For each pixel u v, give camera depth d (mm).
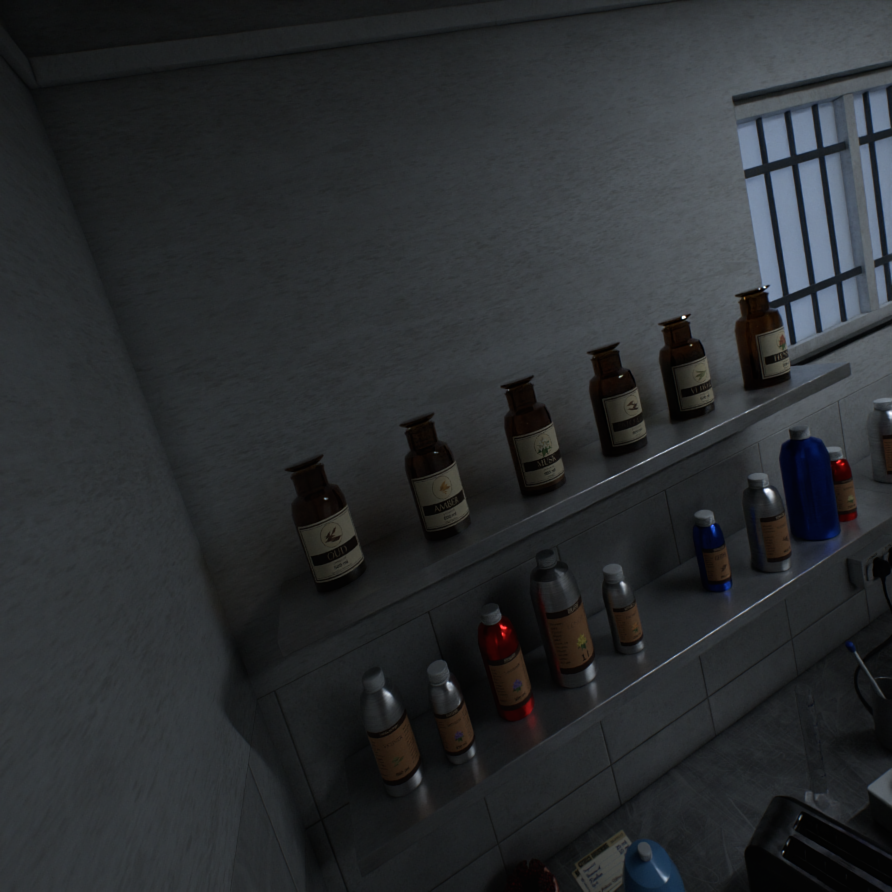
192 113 719
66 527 403
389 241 825
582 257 951
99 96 680
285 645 612
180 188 720
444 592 899
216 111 729
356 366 820
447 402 878
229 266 748
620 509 1018
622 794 1068
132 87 692
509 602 945
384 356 835
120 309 704
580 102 928
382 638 865
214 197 735
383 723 717
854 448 1248
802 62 1107
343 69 784
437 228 852
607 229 965
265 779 710
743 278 1090
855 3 1150
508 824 976
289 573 806
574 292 950
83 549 419
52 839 284
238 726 667
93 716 359
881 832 869
